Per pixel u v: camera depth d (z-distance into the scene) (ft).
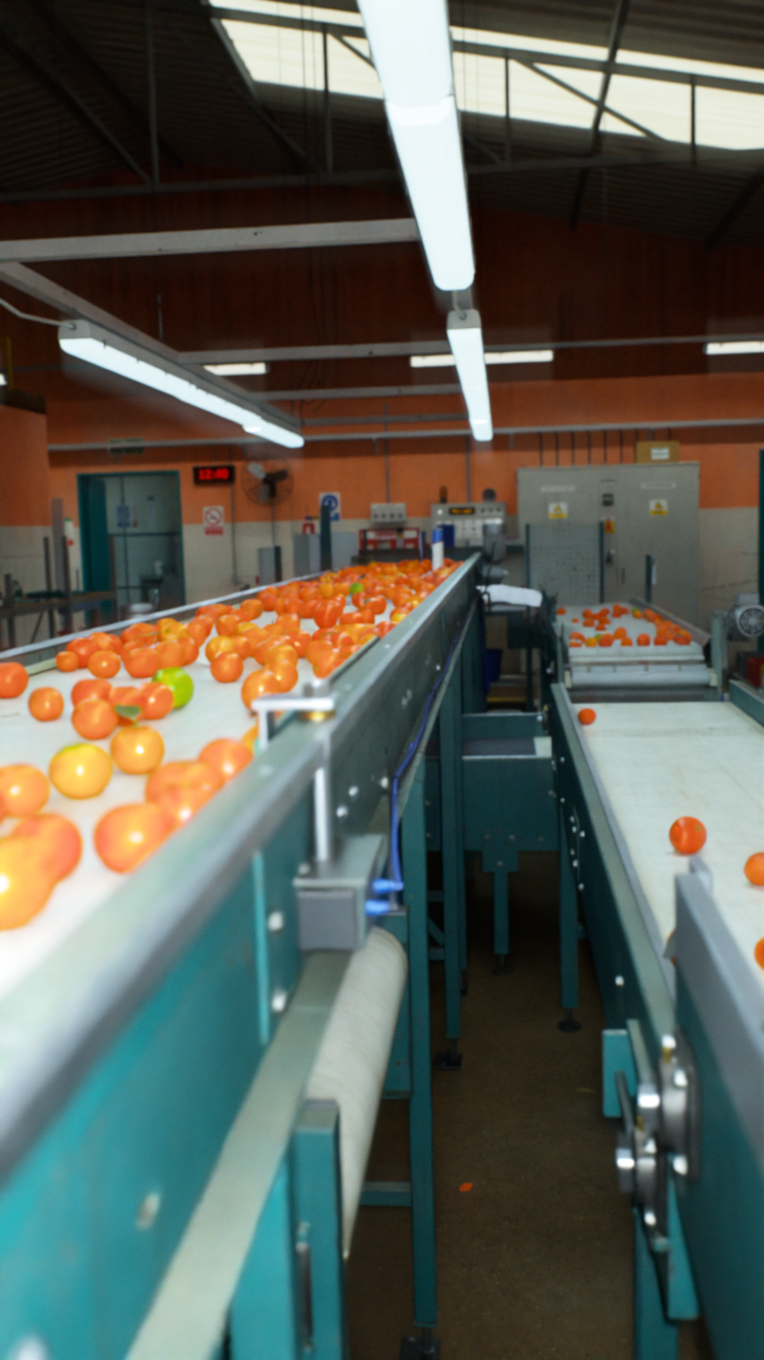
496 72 35.867
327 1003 3.131
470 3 31.179
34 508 33.418
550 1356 7.162
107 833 2.727
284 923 2.876
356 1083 4.545
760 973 4.975
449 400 38.321
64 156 49.536
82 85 43.383
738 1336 2.598
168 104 44.205
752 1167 2.416
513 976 13.229
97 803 3.528
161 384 14.595
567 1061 11.094
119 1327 1.755
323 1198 3.541
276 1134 2.456
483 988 12.910
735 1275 2.621
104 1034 1.327
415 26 4.601
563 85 32.585
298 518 39.268
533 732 16.042
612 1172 9.174
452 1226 8.525
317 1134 3.518
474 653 18.917
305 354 15.171
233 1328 2.503
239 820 2.144
